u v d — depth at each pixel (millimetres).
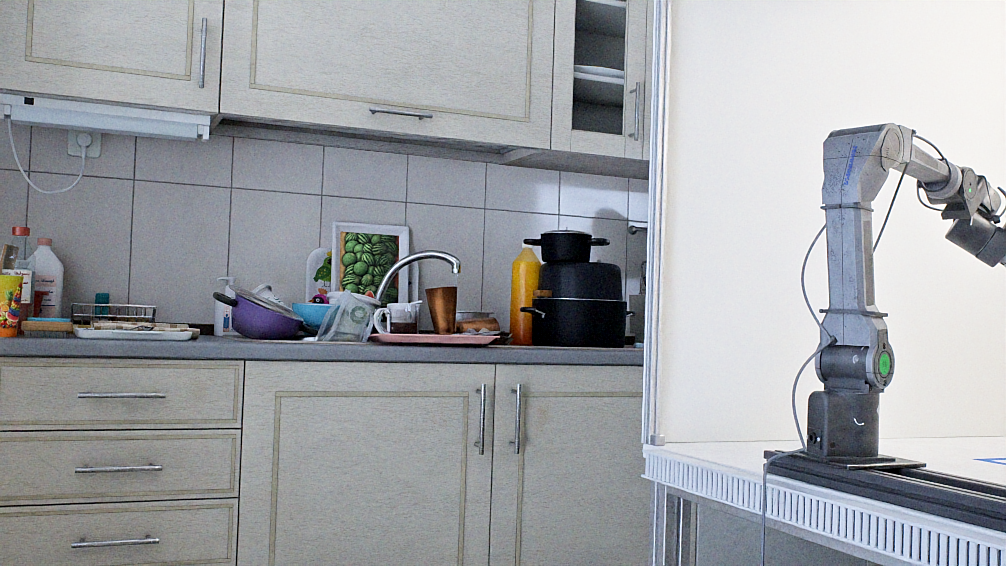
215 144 2676
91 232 2547
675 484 1480
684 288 1669
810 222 1772
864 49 1827
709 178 1692
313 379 2191
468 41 2623
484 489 2352
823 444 1236
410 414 2281
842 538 1140
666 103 1639
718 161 1700
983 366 1927
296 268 2760
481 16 2640
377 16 2523
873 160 1234
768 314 1734
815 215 1777
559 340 2588
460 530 2324
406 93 2551
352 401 2226
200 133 2399
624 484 2507
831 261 1261
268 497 2147
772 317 1737
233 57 2376
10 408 1947
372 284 2812
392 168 2877
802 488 1241
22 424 1953
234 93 2375
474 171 2981
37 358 1968
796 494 1223
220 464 2108
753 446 1640
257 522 2137
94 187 2552
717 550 2619
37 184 2498
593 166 2982
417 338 2277
